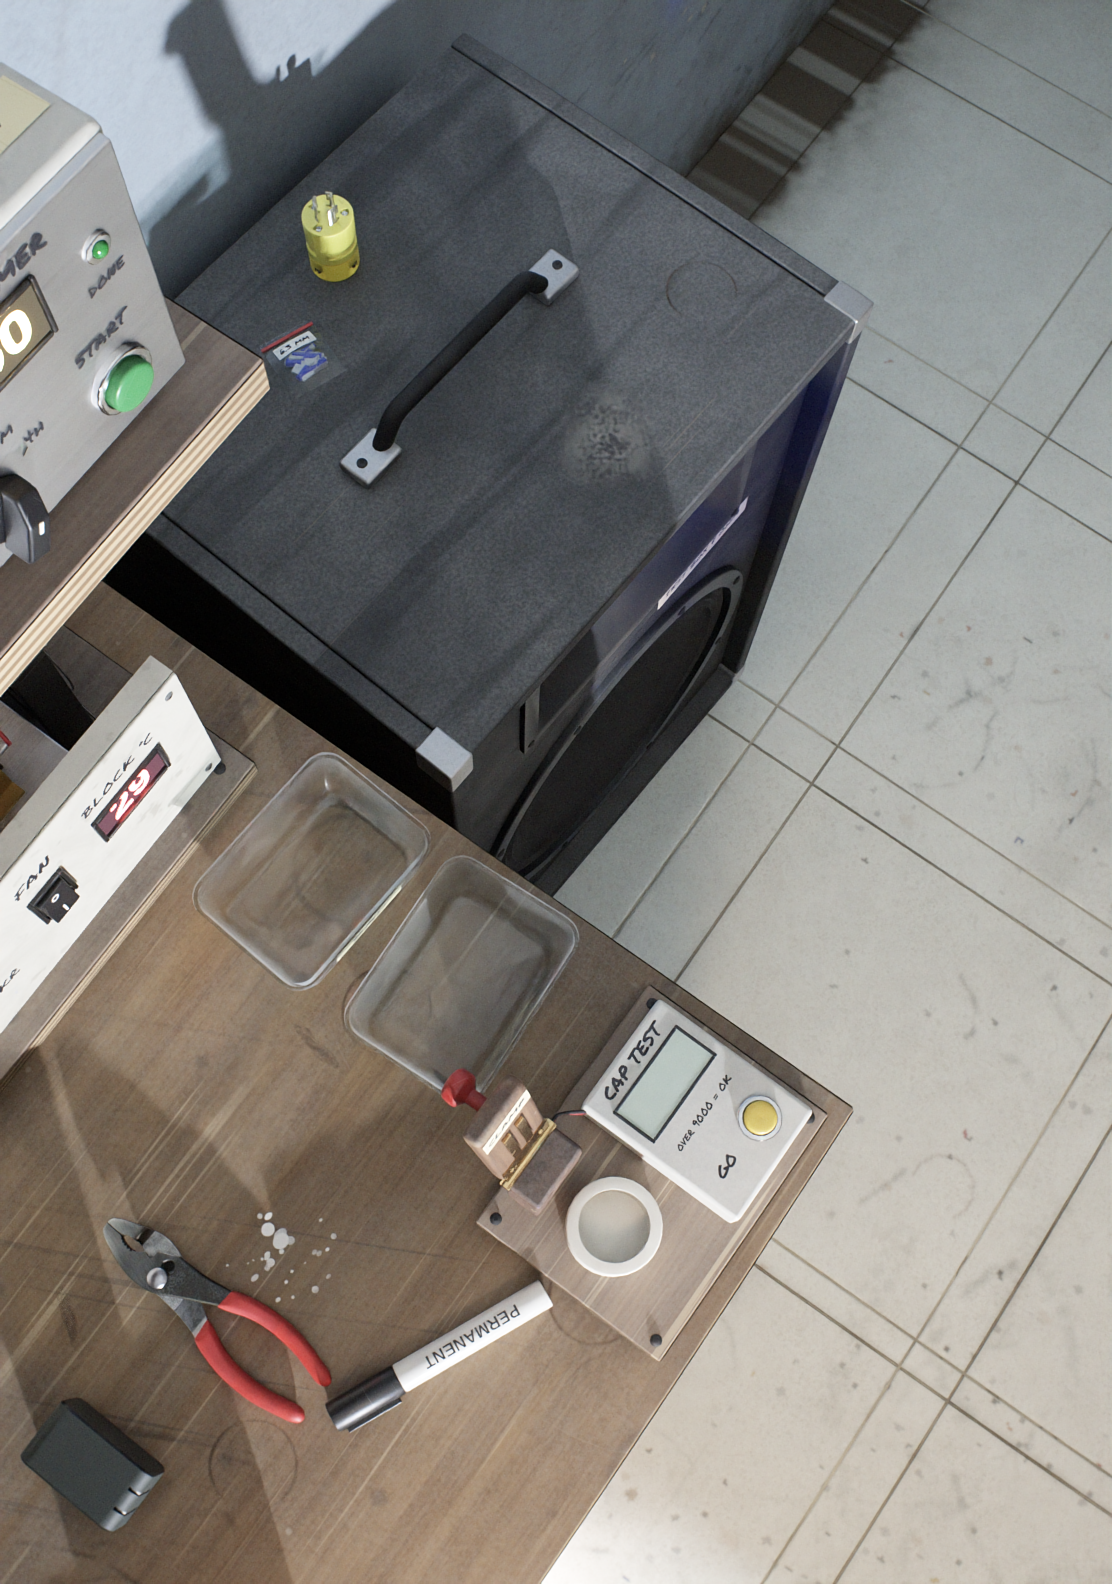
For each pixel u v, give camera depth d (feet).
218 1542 2.827
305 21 3.860
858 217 7.039
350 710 3.658
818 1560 5.327
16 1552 2.813
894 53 7.342
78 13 3.153
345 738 3.940
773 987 5.951
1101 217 7.069
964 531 6.556
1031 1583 5.307
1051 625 6.430
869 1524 5.365
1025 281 6.950
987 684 6.344
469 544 3.685
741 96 7.083
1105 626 6.433
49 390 1.592
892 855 6.117
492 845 4.778
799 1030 5.902
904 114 7.228
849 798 6.187
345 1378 2.922
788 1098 2.957
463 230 3.958
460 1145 3.059
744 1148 2.927
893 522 6.563
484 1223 2.971
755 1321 5.575
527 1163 2.799
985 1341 5.561
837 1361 5.536
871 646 6.388
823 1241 5.665
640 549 3.688
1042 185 7.117
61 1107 3.069
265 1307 2.928
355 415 3.788
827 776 6.213
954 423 6.716
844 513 6.572
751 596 5.508
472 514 3.710
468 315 3.880
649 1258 2.883
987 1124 5.802
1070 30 7.414
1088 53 7.372
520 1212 2.979
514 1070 3.106
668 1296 2.934
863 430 6.697
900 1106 5.819
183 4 3.421
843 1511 5.378
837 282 3.927
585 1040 3.126
